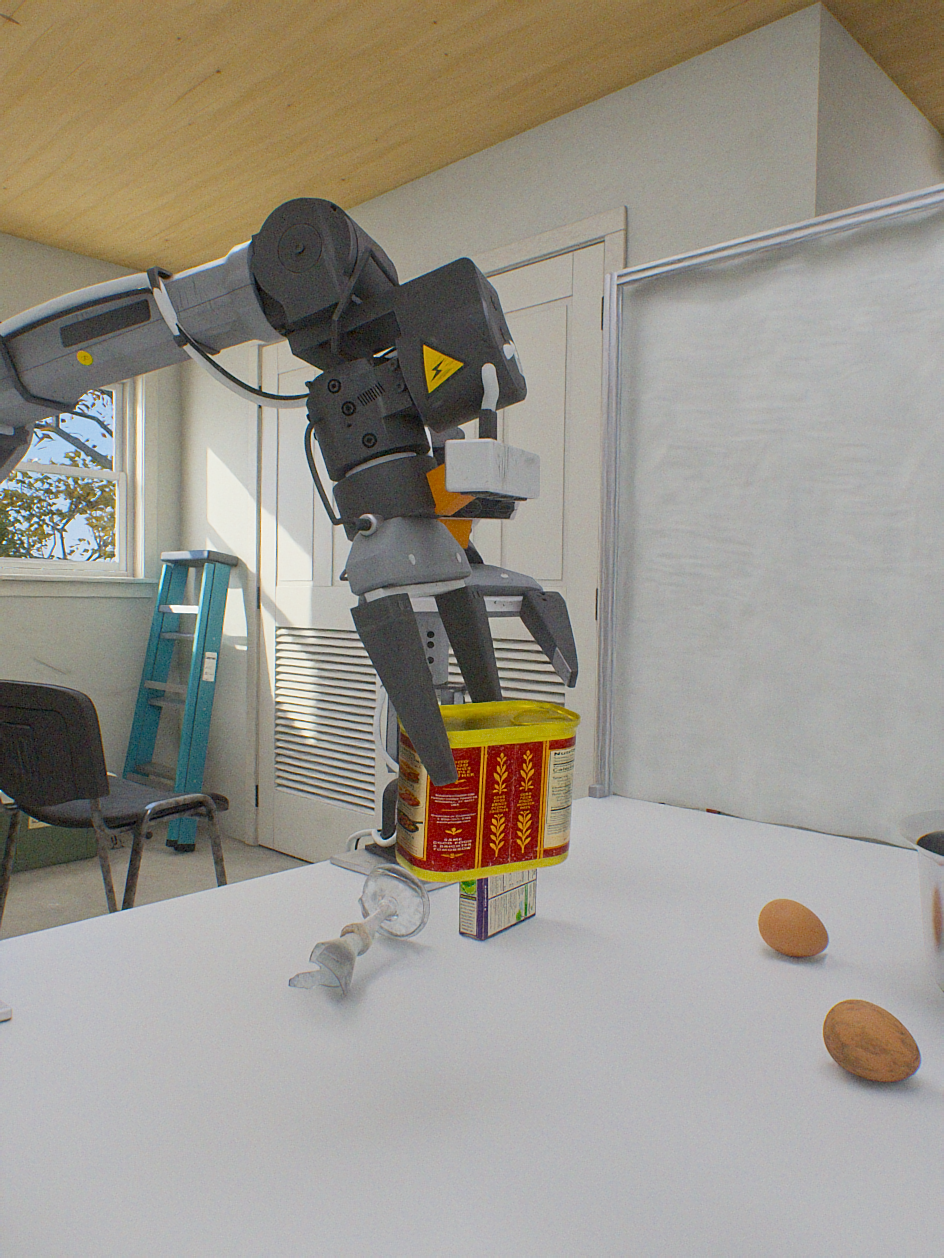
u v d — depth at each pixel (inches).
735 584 50.80
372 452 19.35
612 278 54.50
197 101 105.35
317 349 20.11
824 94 87.32
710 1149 19.75
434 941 31.46
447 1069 22.93
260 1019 25.48
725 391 51.19
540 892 36.91
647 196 99.25
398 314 19.28
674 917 34.23
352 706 135.62
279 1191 18.14
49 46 95.17
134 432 163.97
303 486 142.07
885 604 45.65
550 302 108.63
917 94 101.58
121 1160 19.05
